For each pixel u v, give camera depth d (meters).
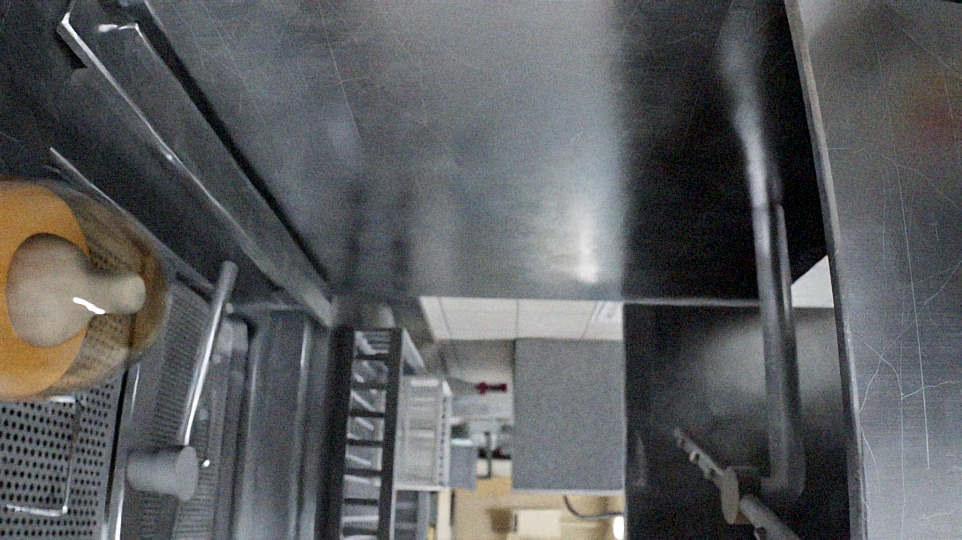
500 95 0.521
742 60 0.460
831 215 0.332
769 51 0.448
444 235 0.792
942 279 0.317
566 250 0.822
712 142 0.569
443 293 1.000
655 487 0.914
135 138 0.586
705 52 0.456
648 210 0.706
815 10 0.369
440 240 0.807
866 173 0.336
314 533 0.951
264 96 0.528
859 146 0.341
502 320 1.476
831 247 0.330
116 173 0.558
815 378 0.950
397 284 0.969
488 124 0.562
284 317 0.986
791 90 0.489
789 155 0.581
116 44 0.428
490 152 0.606
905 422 0.297
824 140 0.343
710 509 0.902
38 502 0.496
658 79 0.490
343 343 1.101
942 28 0.365
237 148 0.609
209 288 0.780
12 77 0.327
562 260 0.854
